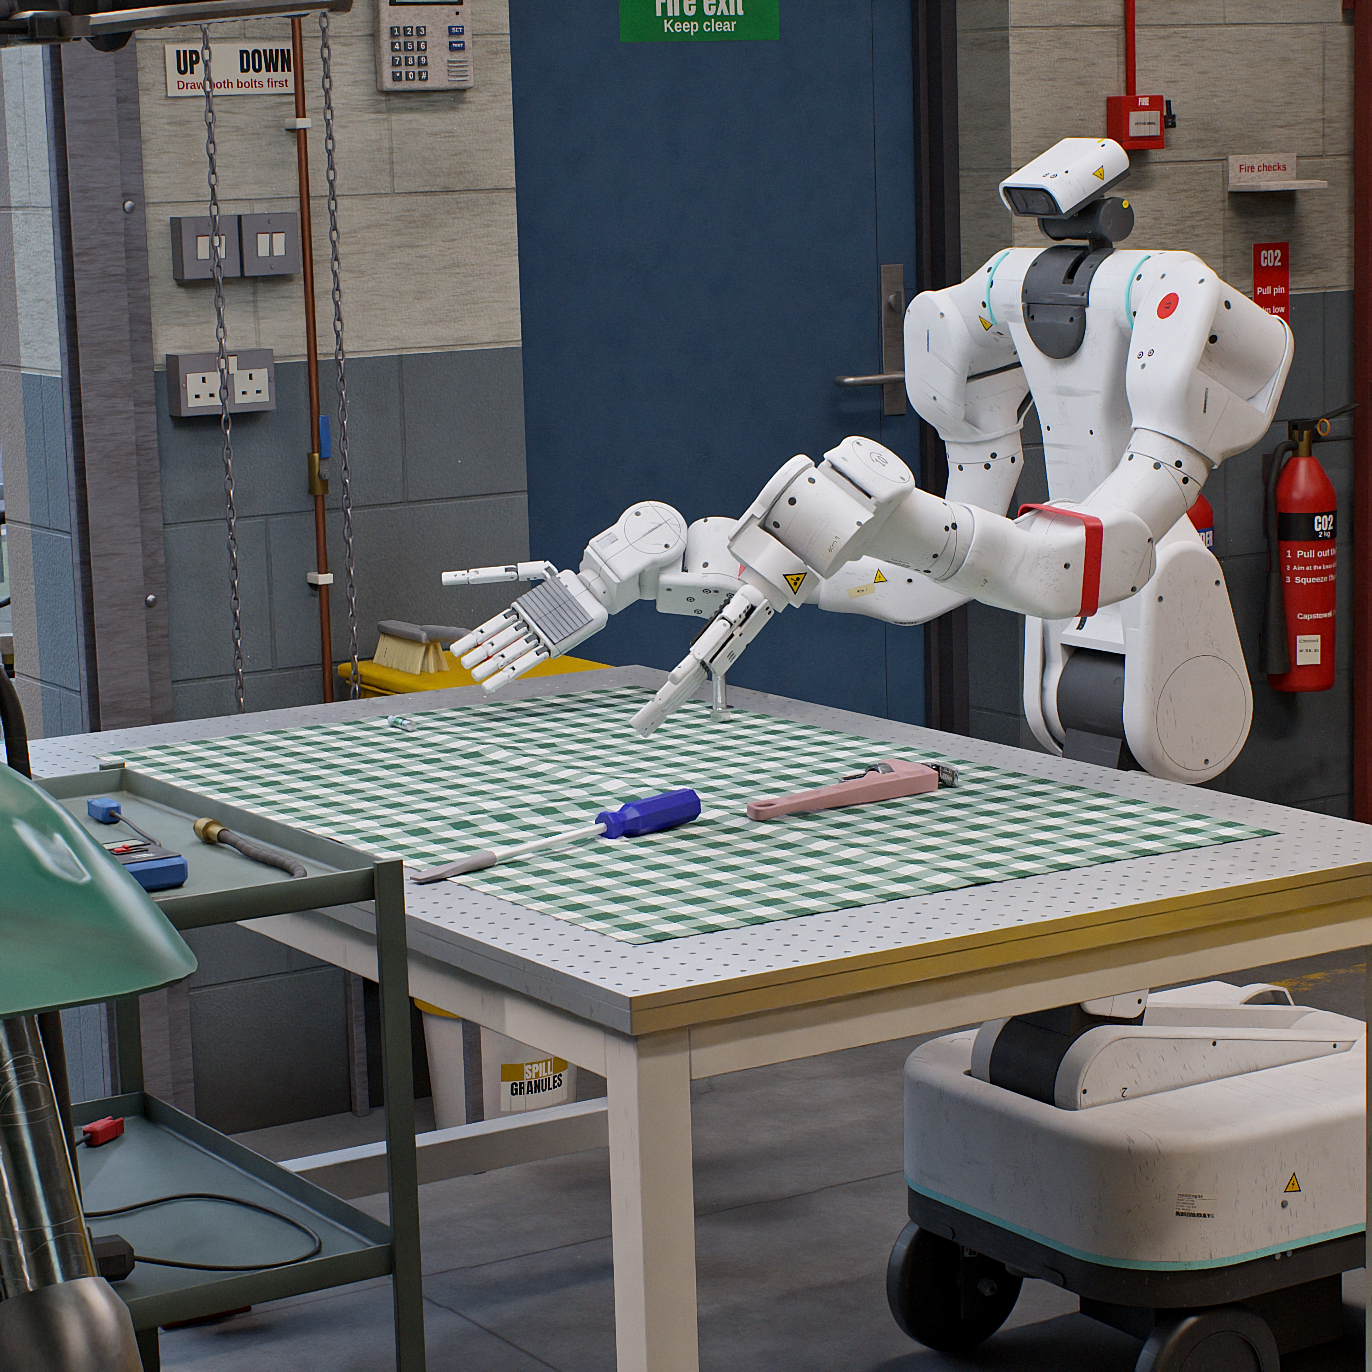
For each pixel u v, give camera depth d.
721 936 2.868
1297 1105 3.708
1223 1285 3.650
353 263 4.995
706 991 2.716
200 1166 3.194
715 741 3.774
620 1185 2.747
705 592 3.972
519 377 5.163
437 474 5.109
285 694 5.021
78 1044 5.010
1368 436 6.004
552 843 3.209
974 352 3.858
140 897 1.276
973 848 3.178
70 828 1.298
